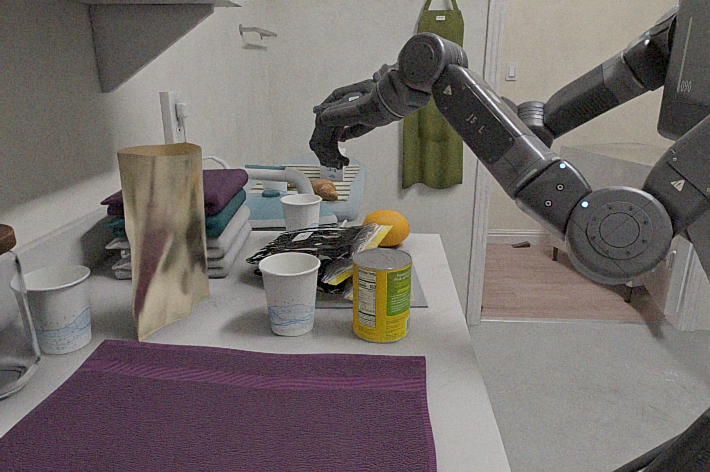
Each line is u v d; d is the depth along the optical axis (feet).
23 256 2.369
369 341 2.160
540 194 1.816
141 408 1.718
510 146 1.889
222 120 5.403
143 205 2.007
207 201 2.666
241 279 2.792
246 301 2.531
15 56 2.387
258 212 3.953
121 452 1.522
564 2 10.667
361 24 7.178
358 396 1.777
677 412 6.319
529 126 3.578
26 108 2.465
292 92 7.525
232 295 2.598
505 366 7.295
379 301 2.086
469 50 7.194
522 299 9.386
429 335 2.207
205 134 4.904
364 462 1.480
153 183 1.990
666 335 8.121
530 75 11.151
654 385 6.853
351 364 1.958
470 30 7.113
